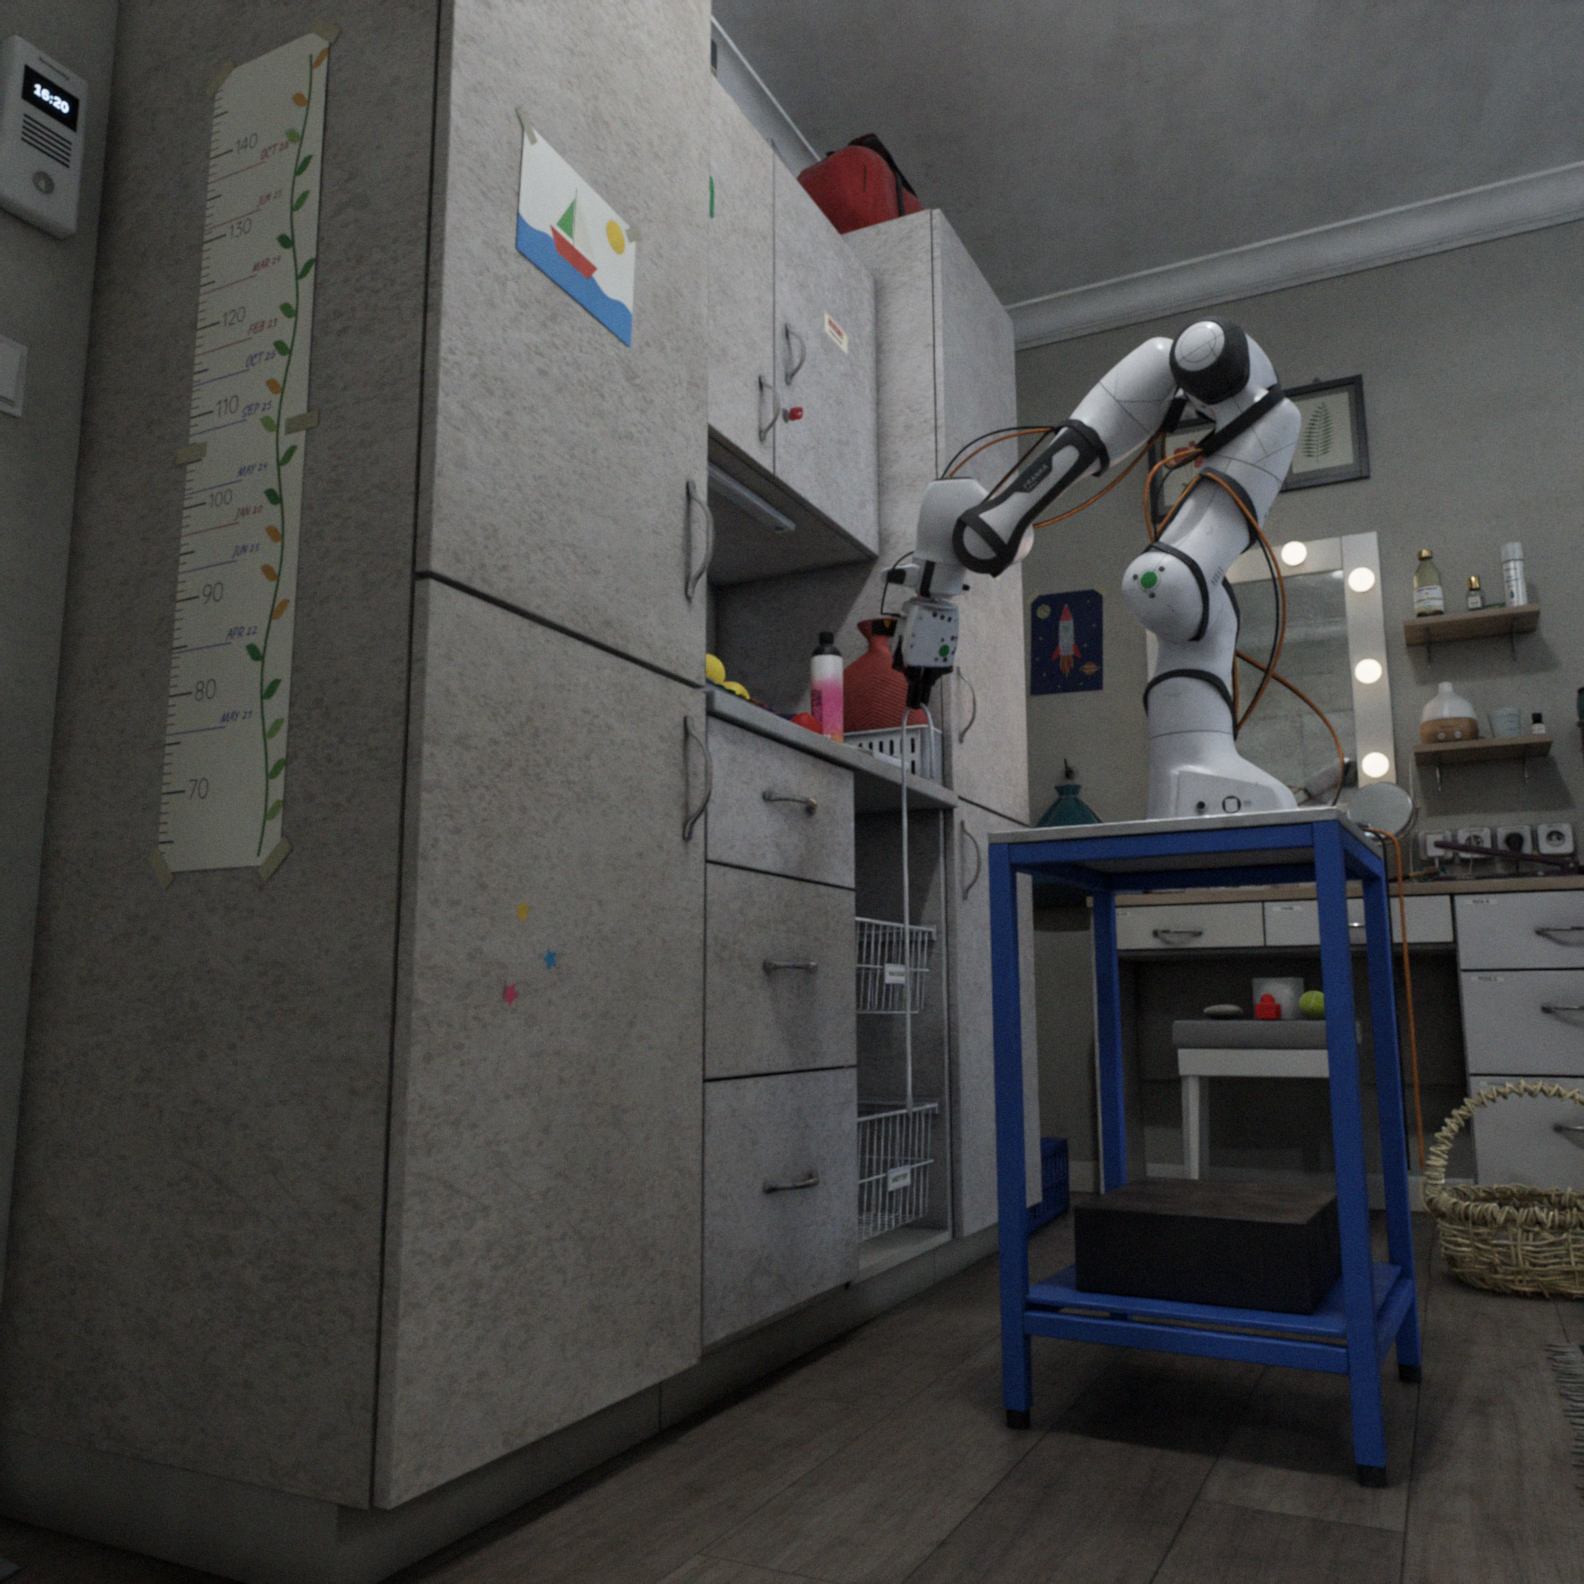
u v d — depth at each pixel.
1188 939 3.061
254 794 1.257
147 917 1.303
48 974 1.359
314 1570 1.096
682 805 1.571
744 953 1.682
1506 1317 2.075
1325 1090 3.297
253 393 1.341
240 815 1.261
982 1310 2.137
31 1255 1.309
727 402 2.058
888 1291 2.150
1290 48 2.870
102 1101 1.294
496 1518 1.267
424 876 1.165
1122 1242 1.567
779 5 2.741
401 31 1.320
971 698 2.595
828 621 2.626
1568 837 3.091
